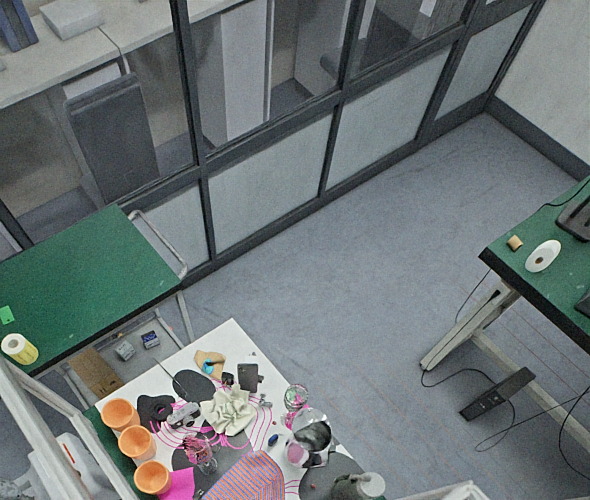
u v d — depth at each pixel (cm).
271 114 246.2
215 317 202.0
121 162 143.4
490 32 192.4
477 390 190.4
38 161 198.6
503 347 197.5
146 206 150.4
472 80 215.3
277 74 240.9
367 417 186.0
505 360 172.7
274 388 101.7
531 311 203.9
